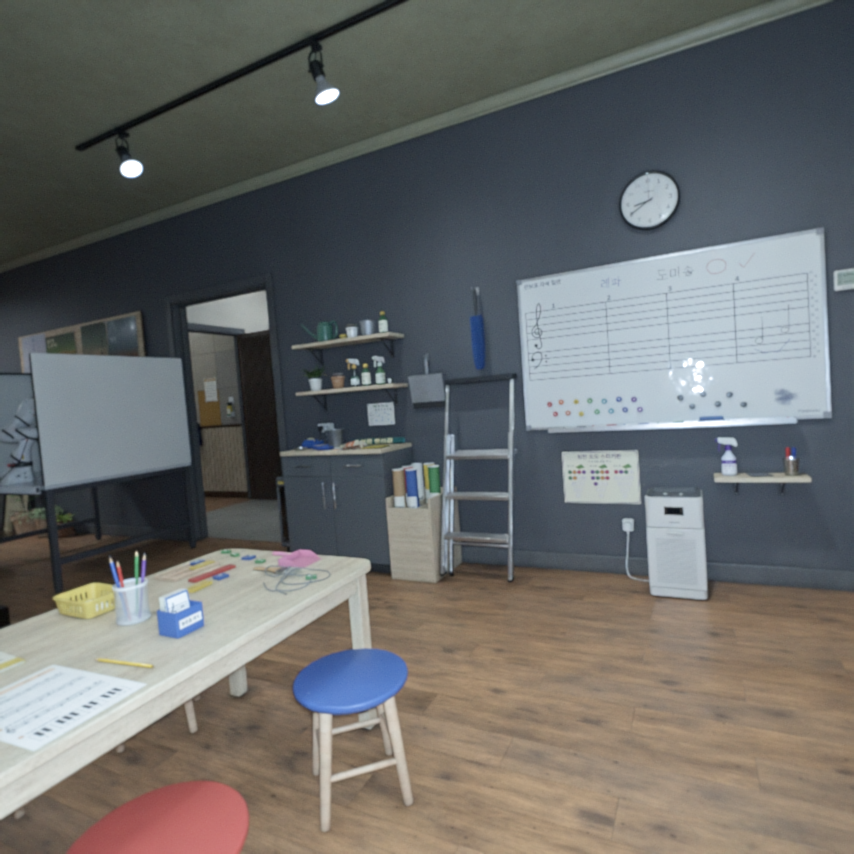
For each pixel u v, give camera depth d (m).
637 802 1.384
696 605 2.557
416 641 2.401
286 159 3.751
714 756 1.530
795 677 1.893
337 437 3.703
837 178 2.497
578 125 2.988
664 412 2.886
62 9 2.250
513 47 2.720
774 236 2.604
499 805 1.408
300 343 3.973
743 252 2.669
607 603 2.660
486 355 3.332
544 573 3.164
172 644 1.241
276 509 5.859
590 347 3.032
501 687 1.973
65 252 5.159
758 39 2.591
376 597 2.981
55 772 0.920
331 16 2.408
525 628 2.449
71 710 0.985
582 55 2.829
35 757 0.862
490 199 3.245
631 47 2.793
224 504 6.441
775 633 2.224
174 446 4.271
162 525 4.827
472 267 3.329
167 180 3.939
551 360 3.136
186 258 4.436
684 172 2.774
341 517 3.433
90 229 4.811
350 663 1.561
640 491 2.988
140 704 1.025
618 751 1.581
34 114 2.986
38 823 1.469
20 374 4.509
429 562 3.150
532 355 3.184
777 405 2.654
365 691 1.403
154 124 3.179
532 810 1.383
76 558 3.585
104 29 2.382
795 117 2.550
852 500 2.564
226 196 4.170
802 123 2.540
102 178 3.828
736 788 1.405
